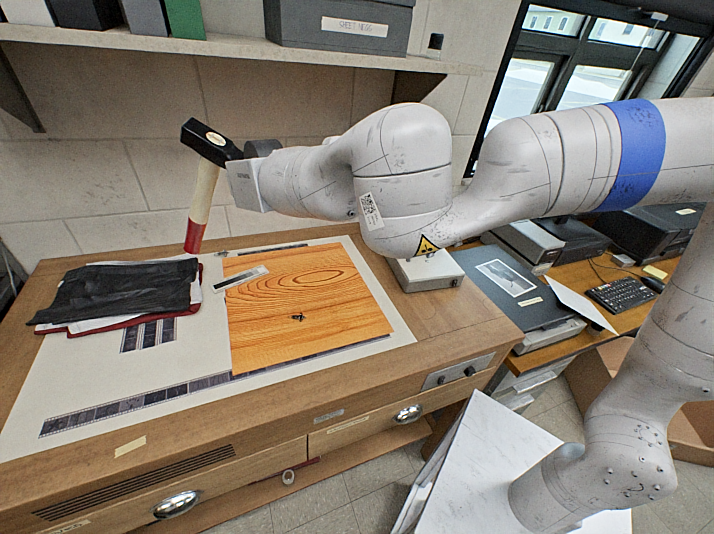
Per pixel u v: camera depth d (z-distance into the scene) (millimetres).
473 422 719
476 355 754
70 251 862
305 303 811
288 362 668
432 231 199
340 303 824
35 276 791
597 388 1530
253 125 838
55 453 495
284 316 768
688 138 170
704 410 1571
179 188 867
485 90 1038
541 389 1280
